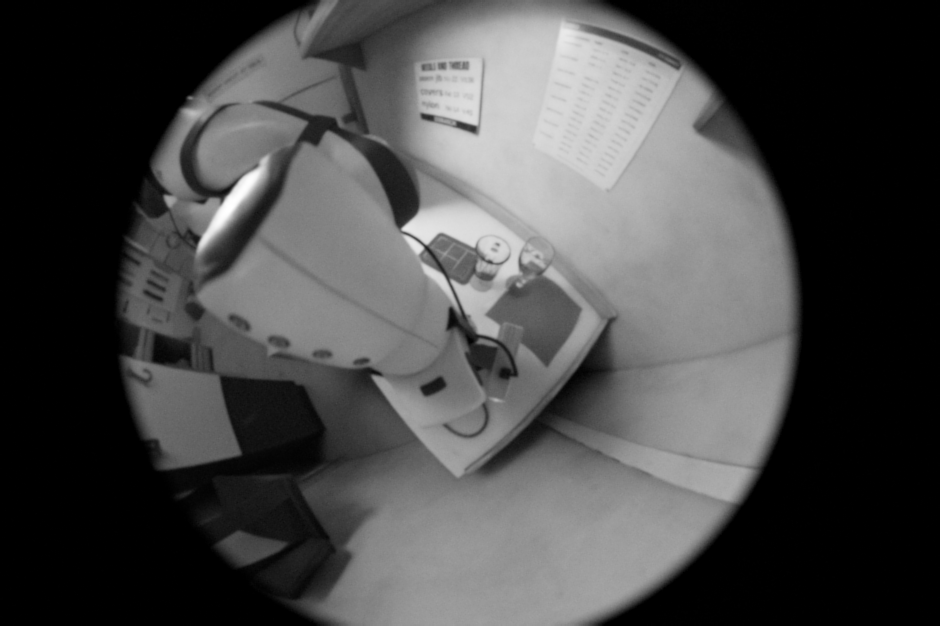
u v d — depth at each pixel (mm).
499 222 573
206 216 131
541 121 239
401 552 158
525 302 472
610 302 418
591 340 419
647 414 237
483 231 558
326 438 942
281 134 73
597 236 341
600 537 82
